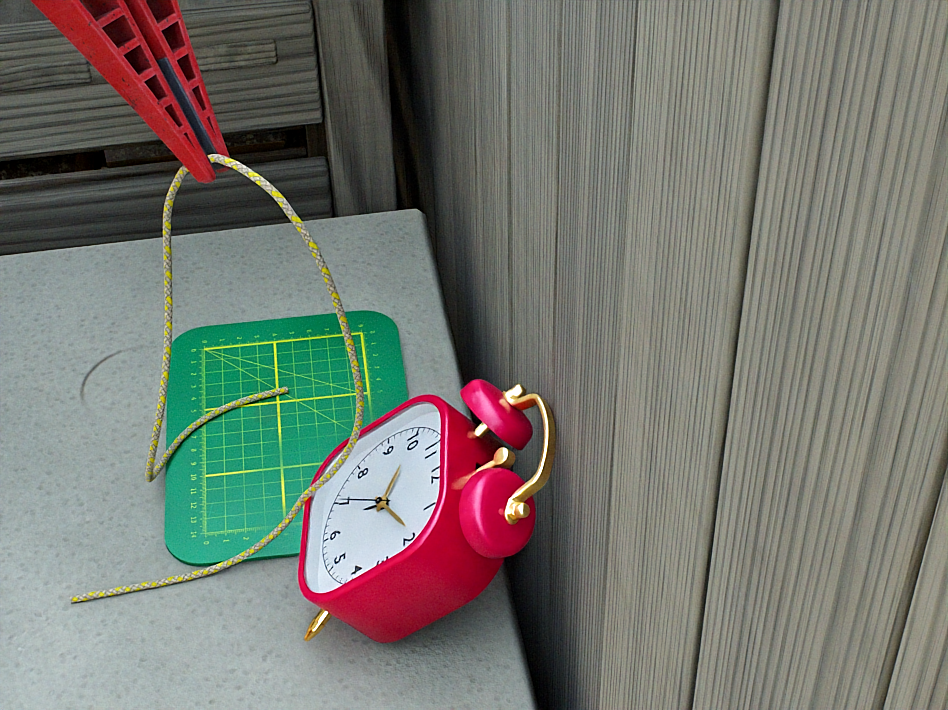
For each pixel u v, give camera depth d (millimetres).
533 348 749
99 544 798
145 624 760
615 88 497
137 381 886
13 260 969
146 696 729
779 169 343
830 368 326
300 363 890
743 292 387
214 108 1031
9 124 1014
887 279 288
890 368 292
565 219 617
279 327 913
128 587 772
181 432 852
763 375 374
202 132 664
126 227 1082
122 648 749
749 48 350
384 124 1057
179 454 839
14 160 1963
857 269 303
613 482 580
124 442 851
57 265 965
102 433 856
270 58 1010
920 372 278
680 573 486
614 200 520
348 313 921
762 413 379
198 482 824
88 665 742
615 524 586
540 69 632
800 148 327
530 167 689
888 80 276
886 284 289
